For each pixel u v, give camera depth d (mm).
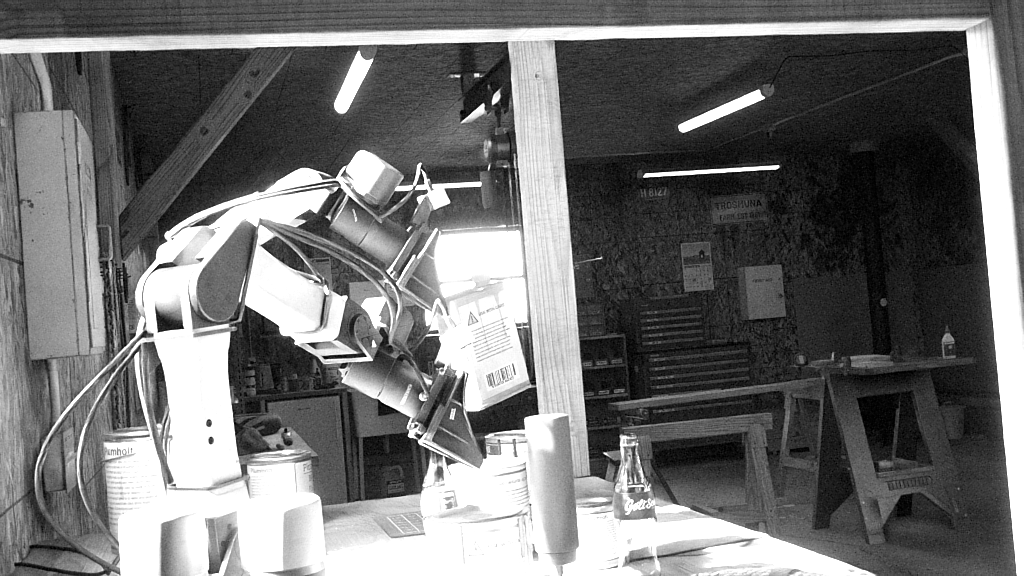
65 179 2229
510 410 9939
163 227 9321
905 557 5814
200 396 1229
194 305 1212
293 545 899
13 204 2152
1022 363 947
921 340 10938
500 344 1757
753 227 10579
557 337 2347
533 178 2352
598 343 10018
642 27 879
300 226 9589
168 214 9340
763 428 6104
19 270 2167
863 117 8786
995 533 6184
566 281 2358
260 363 9027
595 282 10184
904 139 10342
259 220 1289
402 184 8963
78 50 807
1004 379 970
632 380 9885
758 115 8258
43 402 2351
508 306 1771
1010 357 960
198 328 1221
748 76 6763
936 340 10716
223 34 801
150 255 7575
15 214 2167
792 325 10623
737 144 9732
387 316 1527
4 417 1900
